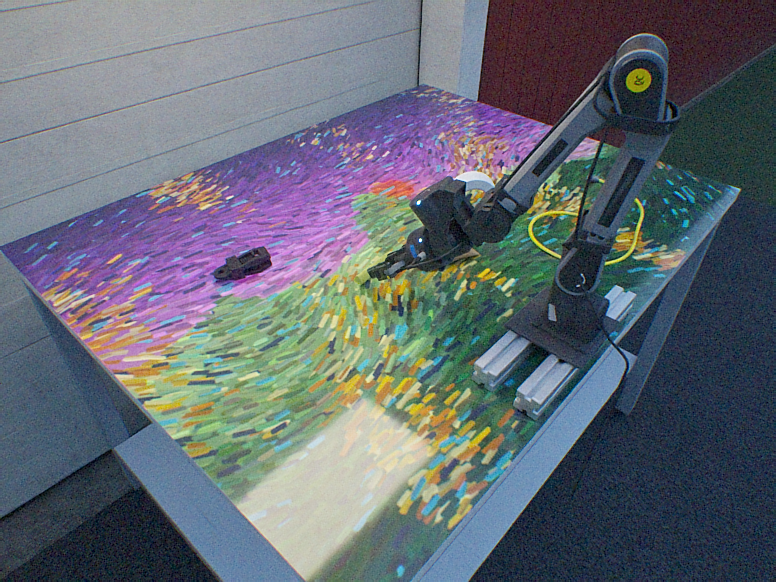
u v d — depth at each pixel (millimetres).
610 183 715
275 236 1155
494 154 1479
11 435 1449
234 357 887
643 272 1089
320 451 756
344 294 1015
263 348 904
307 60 1610
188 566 1481
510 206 779
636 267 1101
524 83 2253
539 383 817
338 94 1757
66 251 1097
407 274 1066
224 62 1422
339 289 1026
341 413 807
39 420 1491
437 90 1841
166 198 1263
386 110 1696
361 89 1820
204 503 1373
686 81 3850
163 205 1239
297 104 1653
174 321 948
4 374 1361
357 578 628
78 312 960
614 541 1563
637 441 1828
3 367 1351
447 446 767
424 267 917
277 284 1033
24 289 1305
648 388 2007
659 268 1101
